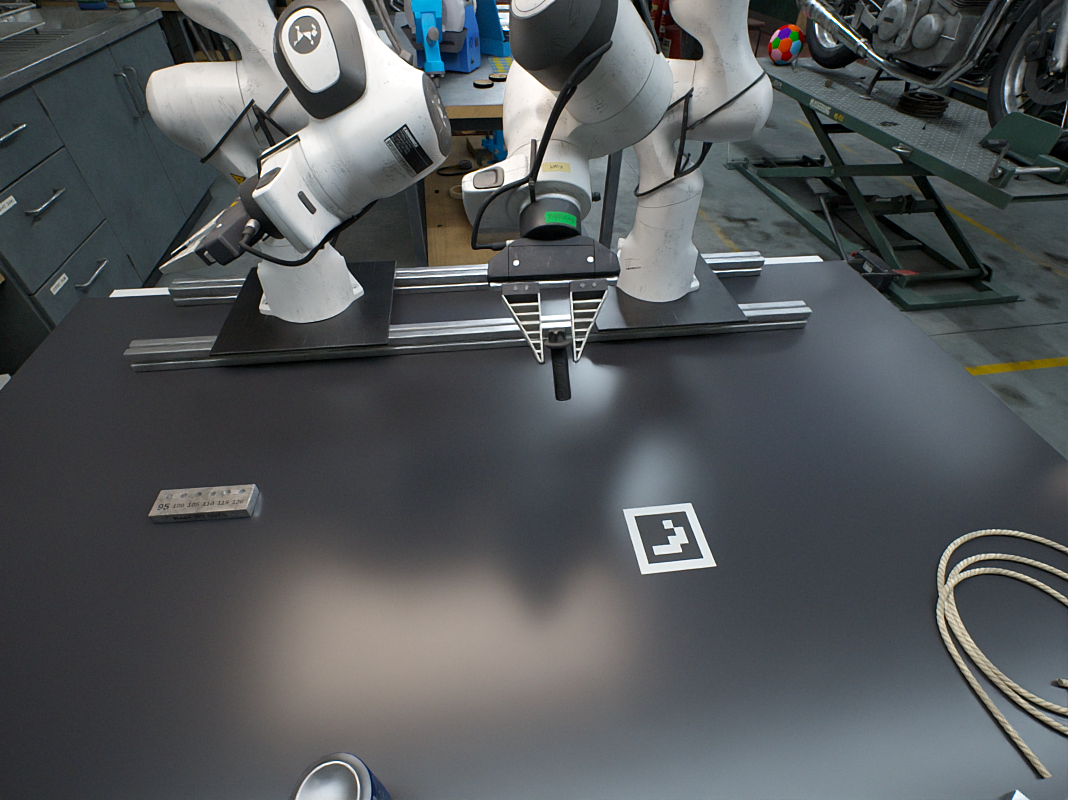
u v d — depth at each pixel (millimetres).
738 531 712
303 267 897
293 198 479
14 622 600
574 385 917
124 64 2224
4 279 1549
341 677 566
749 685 571
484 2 1959
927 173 2262
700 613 628
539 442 819
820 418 874
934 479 786
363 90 475
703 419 865
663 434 838
